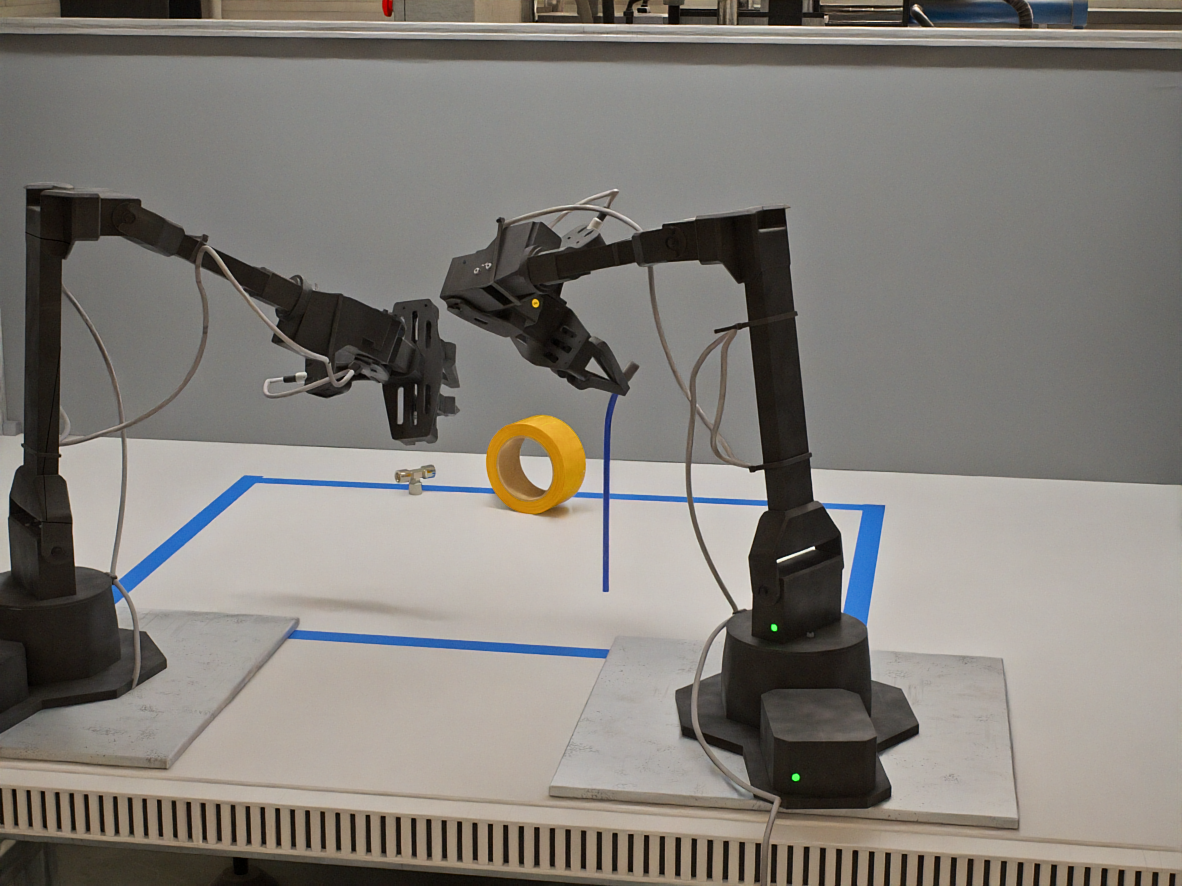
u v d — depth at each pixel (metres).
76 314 2.797
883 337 2.629
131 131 2.724
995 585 2.207
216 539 2.360
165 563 2.269
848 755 1.617
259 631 2.021
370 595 2.164
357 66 2.655
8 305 2.810
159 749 1.729
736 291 2.645
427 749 1.758
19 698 1.807
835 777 1.621
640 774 1.683
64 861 3.296
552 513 2.472
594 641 2.027
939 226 2.584
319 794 1.672
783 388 1.745
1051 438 2.625
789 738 1.618
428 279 2.706
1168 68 2.496
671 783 1.665
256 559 2.285
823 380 2.654
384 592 2.174
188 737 1.758
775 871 1.603
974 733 1.773
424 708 1.850
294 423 2.784
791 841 1.591
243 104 2.691
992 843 1.588
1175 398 2.588
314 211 2.709
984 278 2.591
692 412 1.768
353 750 1.755
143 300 2.777
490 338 2.712
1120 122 2.520
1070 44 2.489
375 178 2.686
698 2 5.419
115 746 1.735
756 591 1.748
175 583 2.200
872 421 2.656
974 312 2.603
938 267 2.597
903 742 1.752
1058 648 2.013
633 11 4.244
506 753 1.750
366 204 2.696
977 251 2.584
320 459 2.718
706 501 2.526
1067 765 1.730
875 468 2.670
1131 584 2.213
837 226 2.605
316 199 2.705
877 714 1.790
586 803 1.650
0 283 2.804
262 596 2.159
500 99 2.635
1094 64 2.509
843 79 2.561
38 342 1.827
